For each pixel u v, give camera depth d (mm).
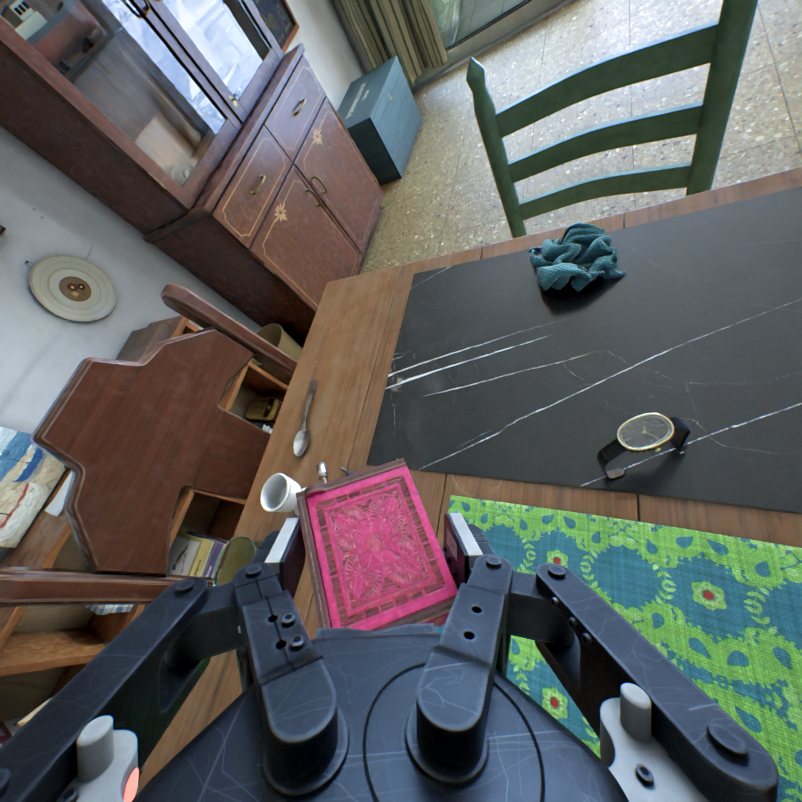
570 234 475
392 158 2191
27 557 1016
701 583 286
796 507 282
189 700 462
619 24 1899
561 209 1523
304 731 61
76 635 1154
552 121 1815
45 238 1184
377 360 575
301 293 1554
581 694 96
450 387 483
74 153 1128
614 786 63
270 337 1811
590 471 357
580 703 97
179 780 63
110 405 509
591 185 749
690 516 308
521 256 526
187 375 597
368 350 595
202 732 71
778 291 352
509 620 114
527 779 62
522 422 413
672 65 553
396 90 2226
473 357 487
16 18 1039
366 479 165
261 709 70
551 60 2059
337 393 585
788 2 1445
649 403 359
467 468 420
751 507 294
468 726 62
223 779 63
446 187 2003
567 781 62
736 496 300
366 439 513
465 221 1791
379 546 146
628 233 458
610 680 86
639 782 68
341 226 1795
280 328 1733
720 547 290
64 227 1224
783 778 235
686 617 282
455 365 495
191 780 63
